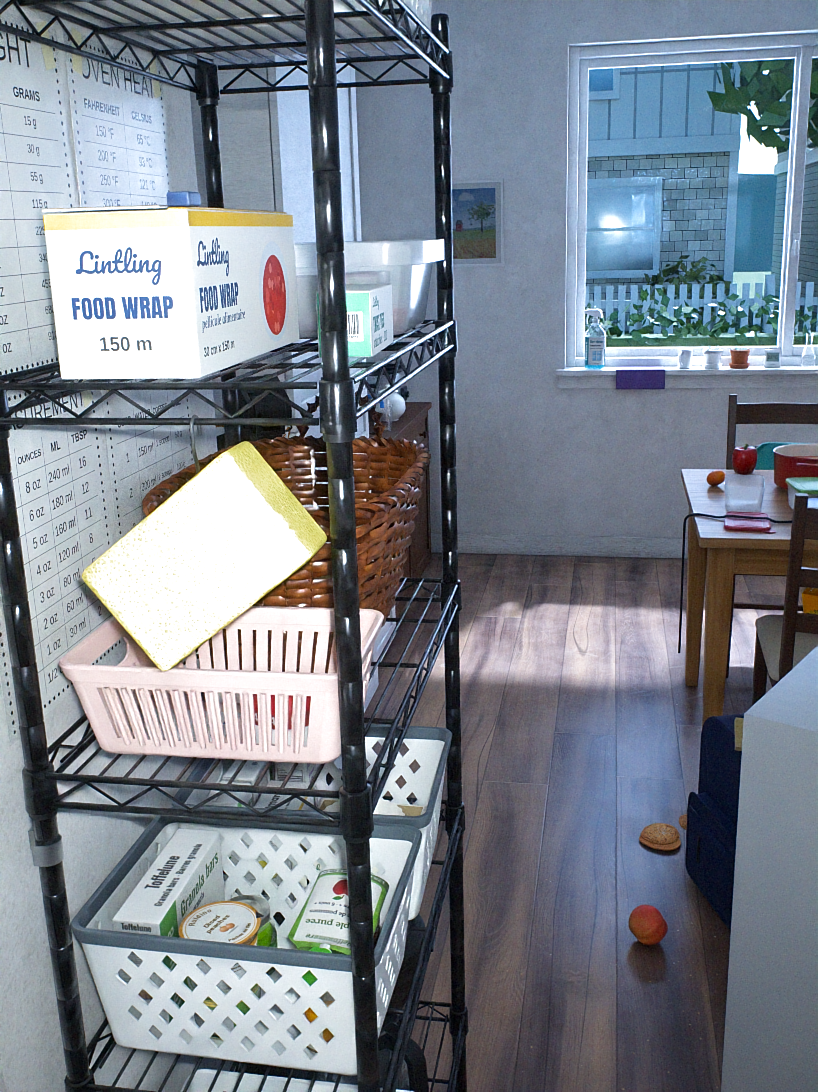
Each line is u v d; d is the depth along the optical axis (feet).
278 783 4.139
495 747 11.027
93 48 3.253
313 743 2.809
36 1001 3.051
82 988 3.322
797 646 9.262
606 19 15.248
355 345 2.859
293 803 3.990
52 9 2.903
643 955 7.817
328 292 2.367
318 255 2.358
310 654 3.198
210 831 3.609
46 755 2.859
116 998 3.164
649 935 7.806
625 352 16.850
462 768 10.616
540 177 15.971
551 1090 6.617
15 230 2.851
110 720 2.881
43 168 2.984
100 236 2.474
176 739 2.873
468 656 13.408
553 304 16.430
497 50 15.606
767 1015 5.451
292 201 8.447
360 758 2.675
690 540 11.855
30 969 3.015
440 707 11.992
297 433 8.628
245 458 2.494
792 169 15.737
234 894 3.866
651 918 7.821
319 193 2.314
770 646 9.351
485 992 7.484
